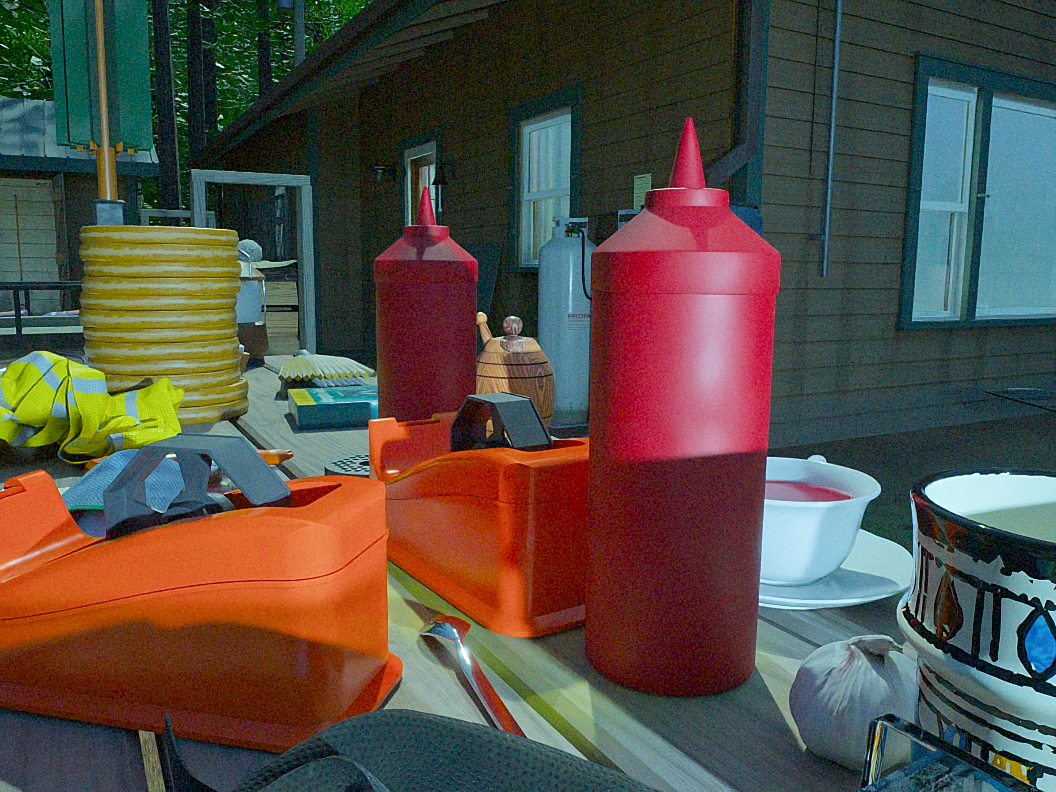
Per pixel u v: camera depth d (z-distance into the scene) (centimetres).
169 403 83.5
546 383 80.8
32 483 38.5
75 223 989.7
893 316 470.5
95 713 31.9
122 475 33.5
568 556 41.2
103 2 170.3
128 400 83.7
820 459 52.3
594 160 518.2
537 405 80.2
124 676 31.9
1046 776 19.1
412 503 48.6
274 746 30.1
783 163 414.0
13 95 4153.7
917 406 490.4
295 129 942.6
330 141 902.5
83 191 989.8
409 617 42.7
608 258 33.7
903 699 28.5
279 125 1010.0
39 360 75.3
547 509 40.1
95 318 91.5
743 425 33.5
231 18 1553.5
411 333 61.4
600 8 502.6
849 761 29.0
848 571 47.3
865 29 429.6
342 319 936.1
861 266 452.0
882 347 469.0
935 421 501.2
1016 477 25.0
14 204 1214.9
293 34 1781.9
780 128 410.3
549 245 487.4
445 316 61.6
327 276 921.7
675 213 33.5
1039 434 481.8
